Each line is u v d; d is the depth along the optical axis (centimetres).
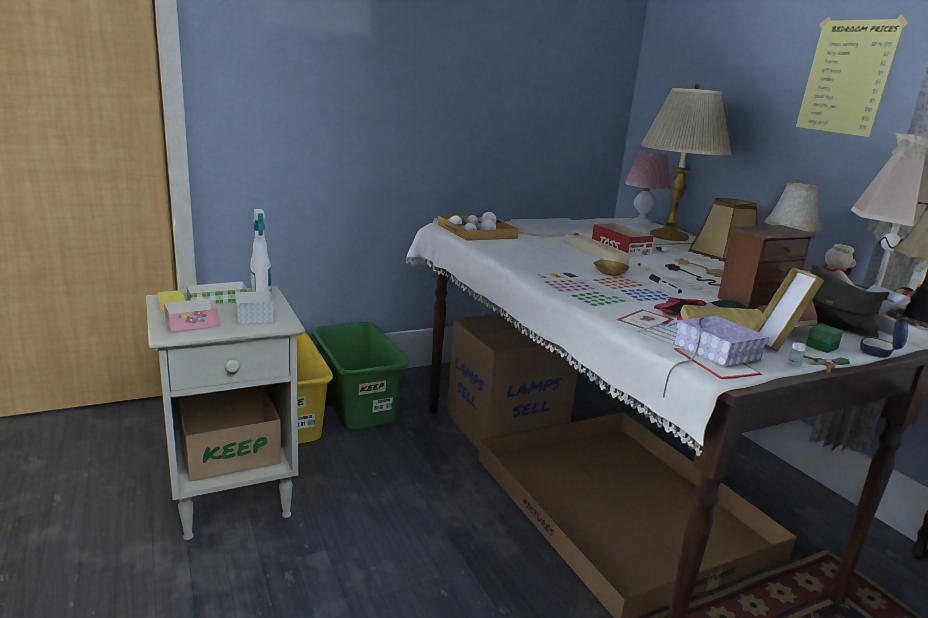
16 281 222.5
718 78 263.3
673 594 142.3
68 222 223.5
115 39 211.8
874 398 147.1
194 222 240.5
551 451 241.7
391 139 263.4
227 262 250.8
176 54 218.2
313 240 263.2
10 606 156.9
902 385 150.9
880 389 146.9
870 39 207.8
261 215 182.0
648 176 261.8
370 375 239.1
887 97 204.8
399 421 255.3
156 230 236.8
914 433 206.1
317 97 244.9
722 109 230.9
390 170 267.7
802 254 172.2
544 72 284.1
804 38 228.3
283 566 176.3
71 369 240.0
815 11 223.8
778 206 203.8
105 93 215.6
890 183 175.2
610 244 222.8
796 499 224.8
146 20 213.8
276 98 238.6
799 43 230.1
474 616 164.7
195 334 164.0
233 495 203.7
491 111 279.0
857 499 223.5
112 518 189.4
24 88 205.5
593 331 153.6
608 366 149.4
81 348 239.1
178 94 222.5
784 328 140.5
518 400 233.1
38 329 230.6
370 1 241.7
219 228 245.2
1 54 200.1
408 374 296.5
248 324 173.0
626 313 160.3
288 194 252.4
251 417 208.1
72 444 223.6
